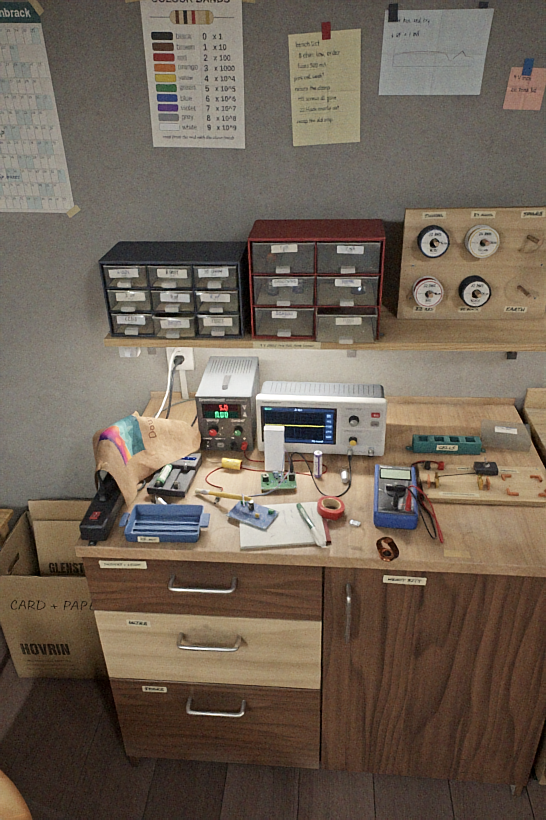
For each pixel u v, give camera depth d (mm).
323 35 1325
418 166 1437
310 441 1497
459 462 1487
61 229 1582
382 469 1402
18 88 1429
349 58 1341
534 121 1375
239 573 1293
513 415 1662
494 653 1345
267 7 1312
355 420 1437
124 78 1400
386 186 1464
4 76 1419
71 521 1962
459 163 1427
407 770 1578
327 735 1537
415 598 1286
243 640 1394
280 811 1602
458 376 1691
